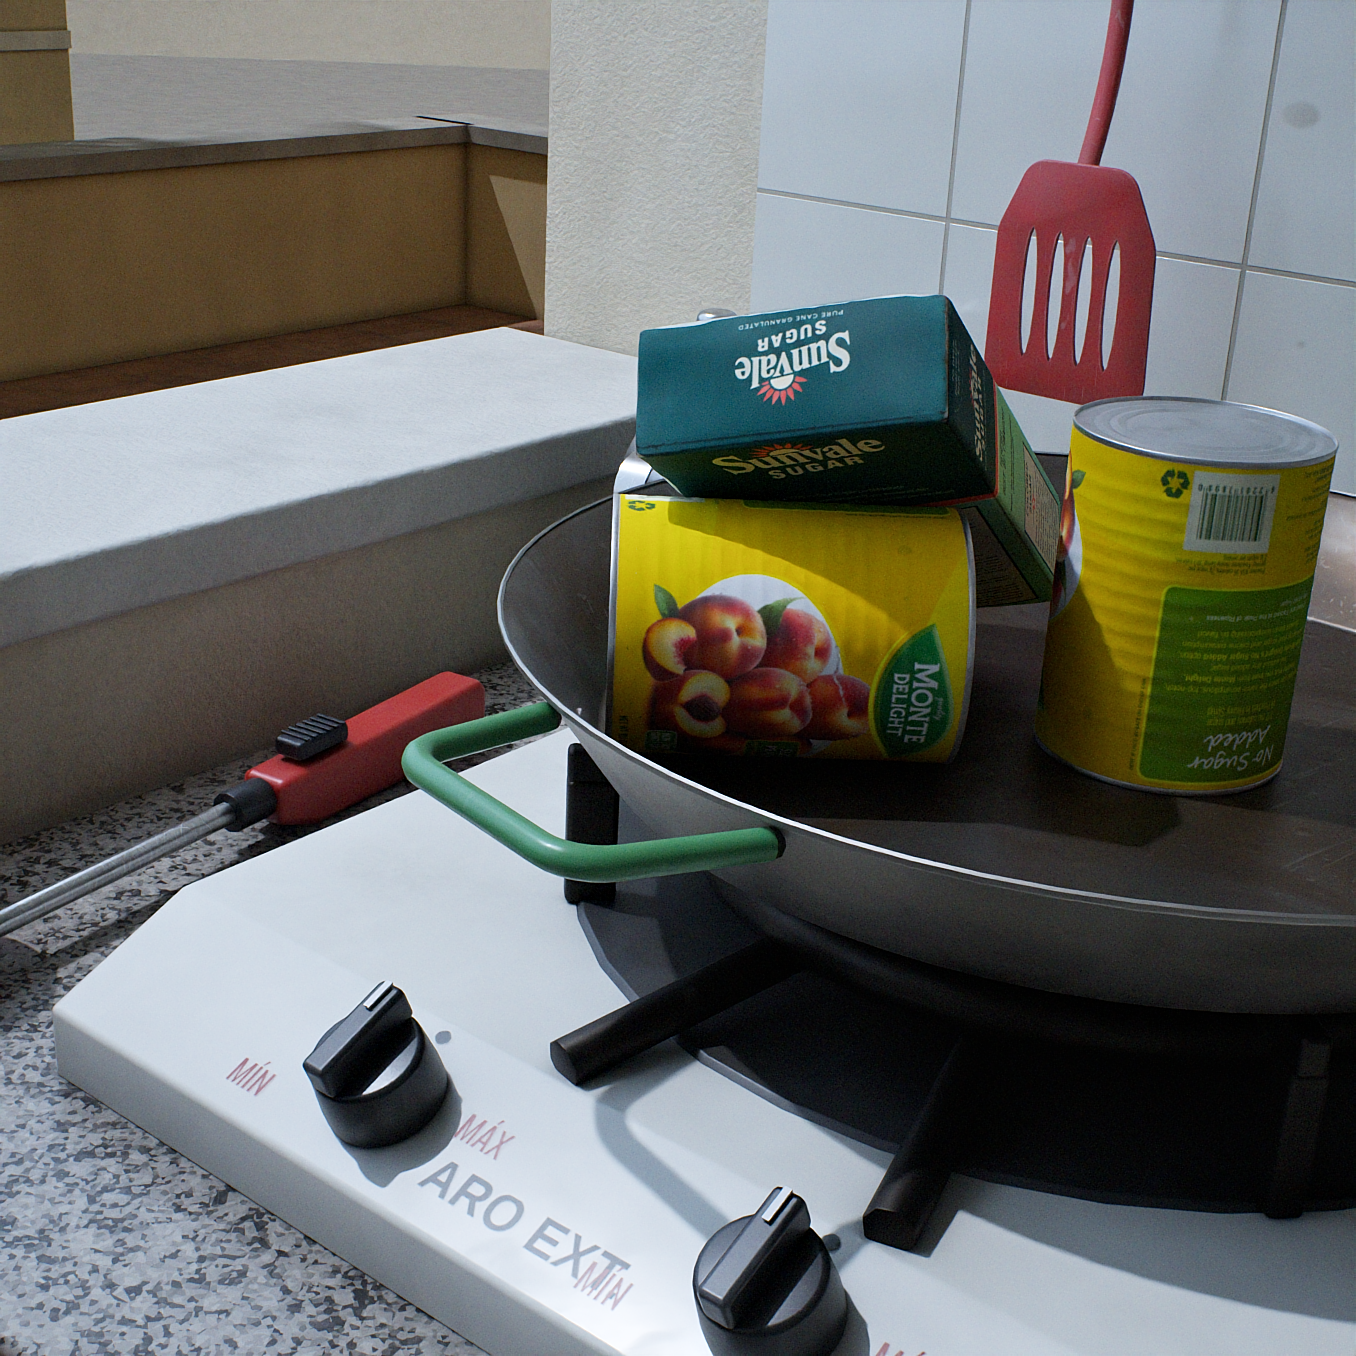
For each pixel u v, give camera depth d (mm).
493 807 453
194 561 773
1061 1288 451
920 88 924
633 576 541
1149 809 568
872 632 542
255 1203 537
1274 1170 474
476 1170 504
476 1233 489
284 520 804
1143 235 797
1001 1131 507
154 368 5216
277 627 826
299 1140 523
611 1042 521
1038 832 550
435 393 983
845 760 590
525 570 617
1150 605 559
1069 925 440
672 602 540
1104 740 580
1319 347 835
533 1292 473
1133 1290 452
